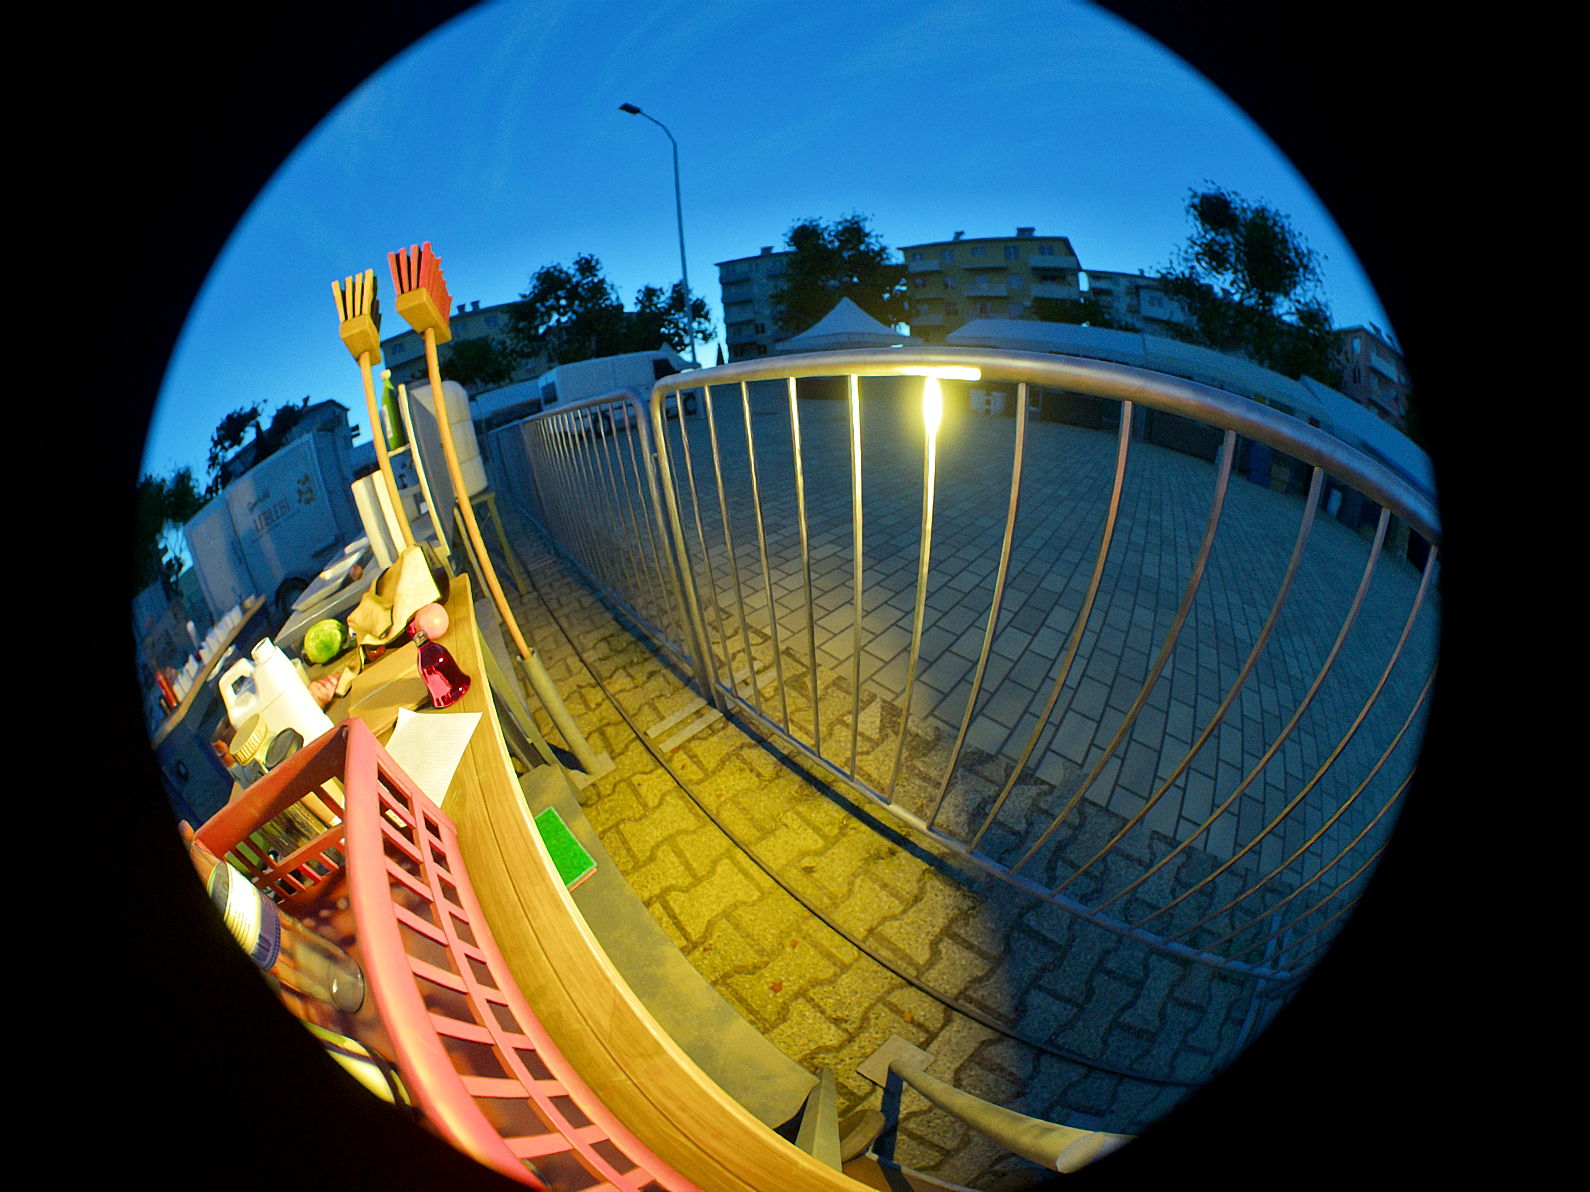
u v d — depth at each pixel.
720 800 1.077
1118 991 0.352
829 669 1.557
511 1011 0.094
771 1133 0.063
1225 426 0.197
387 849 0.169
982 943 0.610
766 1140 0.056
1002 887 0.727
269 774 0.086
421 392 1.497
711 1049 0.351
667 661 1.672
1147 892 0.547
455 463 0.660
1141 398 0.254
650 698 1.480
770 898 0.802
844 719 1.325
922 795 1.026
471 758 0.296
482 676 0.409
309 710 0.238
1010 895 0.701
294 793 0.102
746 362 0.618
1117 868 0.651
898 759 0.768
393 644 0.478
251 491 1.469
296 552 2.174
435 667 0.343
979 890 0.737
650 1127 0.056
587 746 1.111
